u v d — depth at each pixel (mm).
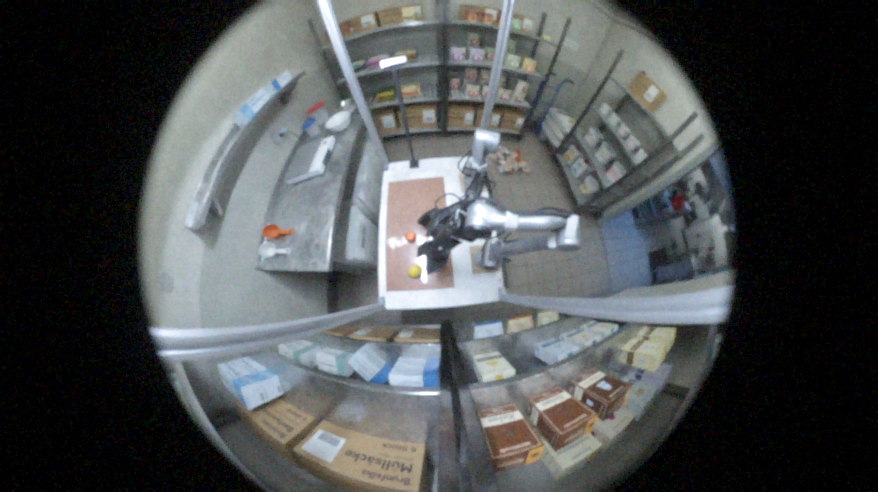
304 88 689
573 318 751
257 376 239
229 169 333
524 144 1914
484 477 64
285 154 750
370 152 1141
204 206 170
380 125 1677
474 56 872
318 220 663
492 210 333
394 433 285
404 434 285
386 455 198
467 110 1544
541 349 655
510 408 289
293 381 320
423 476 149
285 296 783
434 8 476
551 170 1786
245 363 262
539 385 321
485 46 863
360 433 273
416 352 750
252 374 231
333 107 1188
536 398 293
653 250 1392
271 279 683
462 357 736
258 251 591
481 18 512
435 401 328
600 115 769
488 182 864
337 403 312
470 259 749
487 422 251
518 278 1436
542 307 352
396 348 757
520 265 1468
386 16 467
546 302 336
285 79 386
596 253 1460
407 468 158
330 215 667
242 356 310
